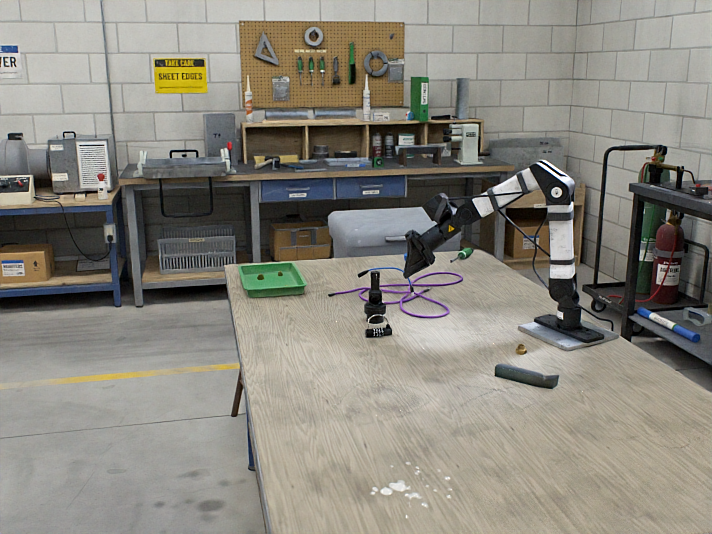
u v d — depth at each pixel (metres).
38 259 4.681
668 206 3.629
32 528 2.481
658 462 1.338
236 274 2.572
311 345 1.910
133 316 4.600
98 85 5.051
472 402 1.581
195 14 5.070
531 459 1.350
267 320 2.101
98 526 2.490
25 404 3.399
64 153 4.747
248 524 2.496
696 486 1.261
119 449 2.993
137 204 5.217
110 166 4.837
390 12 5.347
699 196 3.479
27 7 4.839
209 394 3.493
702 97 4.323
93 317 4.585
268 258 5.269
